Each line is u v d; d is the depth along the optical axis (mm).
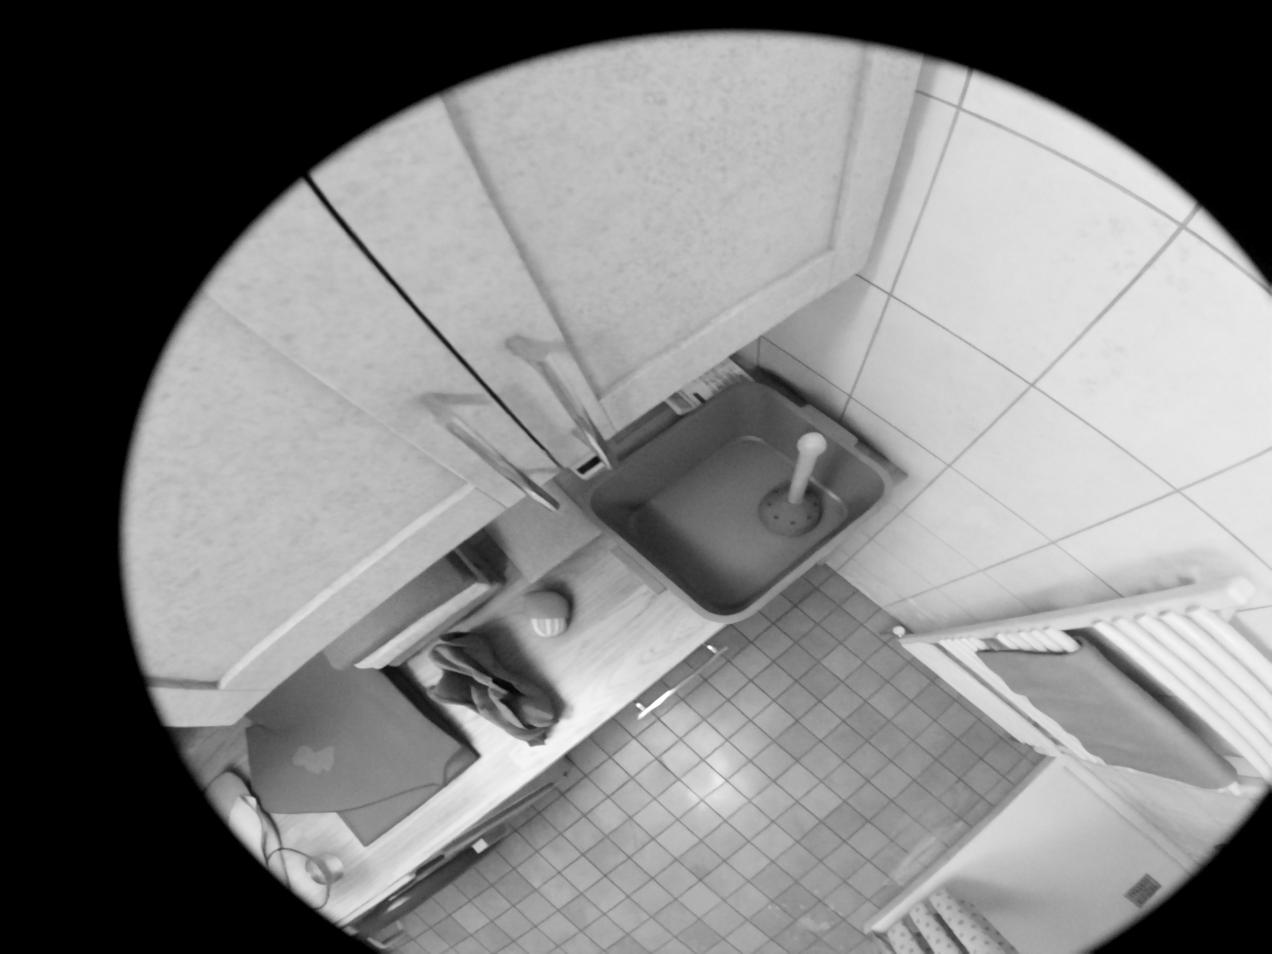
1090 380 480
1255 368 344
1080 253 383
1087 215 351
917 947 1144
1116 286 384
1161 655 590
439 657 716
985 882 1403
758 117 278
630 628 812
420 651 804
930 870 1430
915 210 461
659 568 722
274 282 177
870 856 1469
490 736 763
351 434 279
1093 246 370
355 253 193
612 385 419
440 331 259
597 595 829
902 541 1142
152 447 191
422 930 1392
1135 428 484
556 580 838
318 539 324
